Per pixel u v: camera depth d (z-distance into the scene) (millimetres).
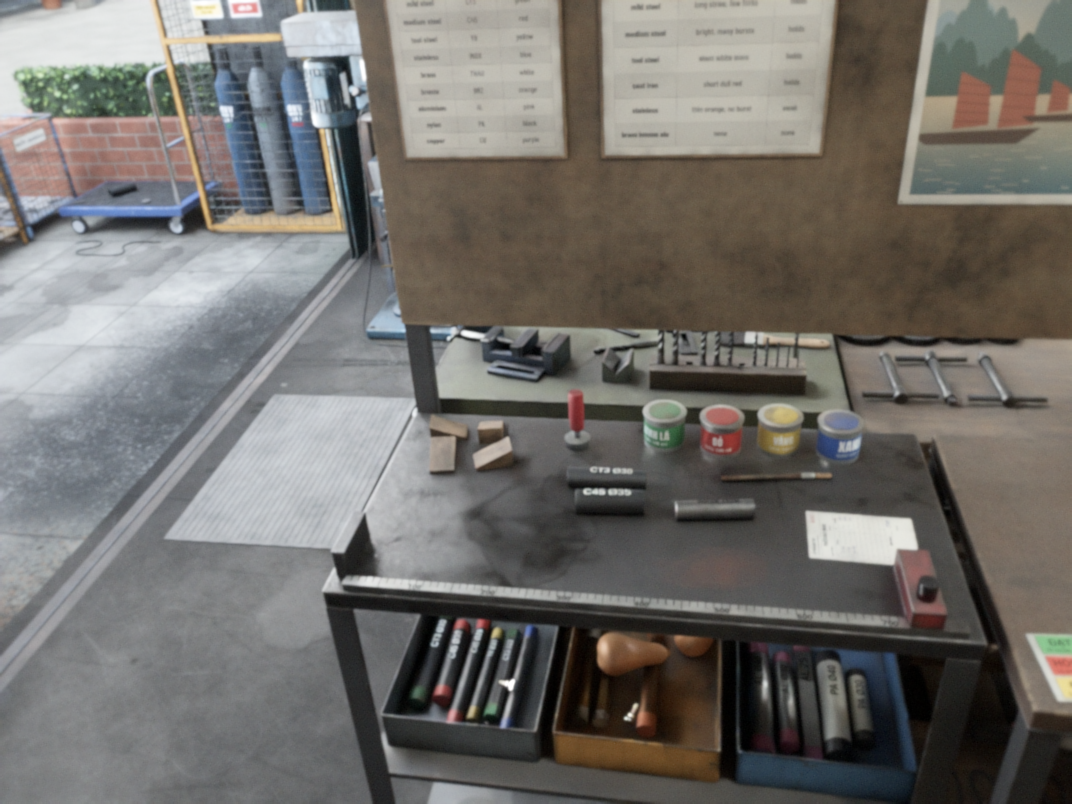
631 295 1429
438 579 1229
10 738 2101
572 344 1793
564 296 1449
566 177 1348
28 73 5367
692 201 1334
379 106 1341
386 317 3814
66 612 2454
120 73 5251
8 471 3069
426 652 1587
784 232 1335
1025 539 1228
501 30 1252
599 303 1445
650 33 1222
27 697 2205
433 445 1469
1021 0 1131
